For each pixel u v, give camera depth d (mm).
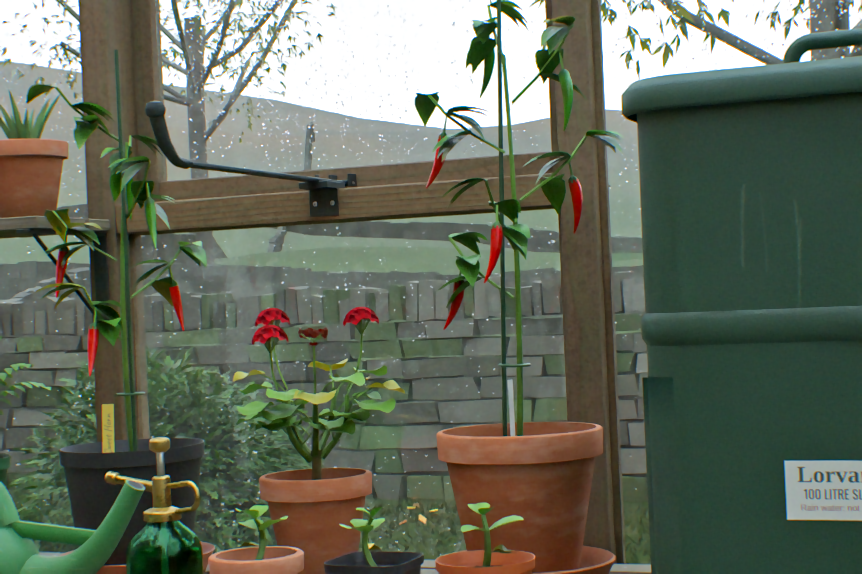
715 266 1349
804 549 1325
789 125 1325
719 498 1350
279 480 1748
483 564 1398
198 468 1855
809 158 1319
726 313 1345
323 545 1750
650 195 1382
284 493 1741
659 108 1357
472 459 1616
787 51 1474
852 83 1294
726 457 1347
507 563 1437
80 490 1804
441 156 1703
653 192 1378
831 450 1316
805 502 1323
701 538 1356
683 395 1362
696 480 1357
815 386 1320
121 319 1863
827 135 1314
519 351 1687
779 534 1332
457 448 1630
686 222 1358
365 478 1769
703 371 1354
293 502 1737
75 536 1546
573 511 1638
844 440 1312
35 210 2003
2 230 1952
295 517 1748
